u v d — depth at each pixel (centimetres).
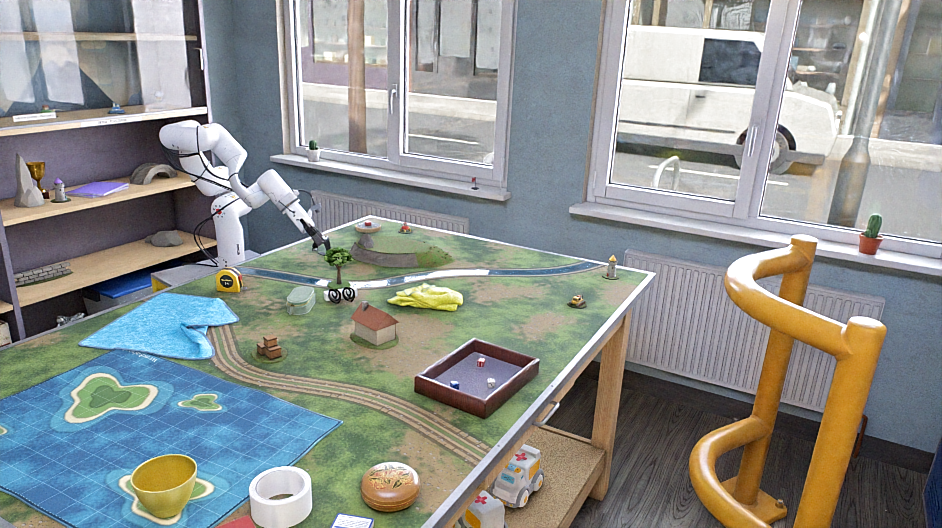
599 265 238.6
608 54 299.5
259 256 233.3
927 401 272.4
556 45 306.6
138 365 158.1
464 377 157.3
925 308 263.7
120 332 173.9
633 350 324.1
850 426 159.8
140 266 334.0
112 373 154.2
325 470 124.5
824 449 164.4
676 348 313.1
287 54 391.4
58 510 111.3
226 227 244.6
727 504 196.1
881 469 281.4
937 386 269.2
